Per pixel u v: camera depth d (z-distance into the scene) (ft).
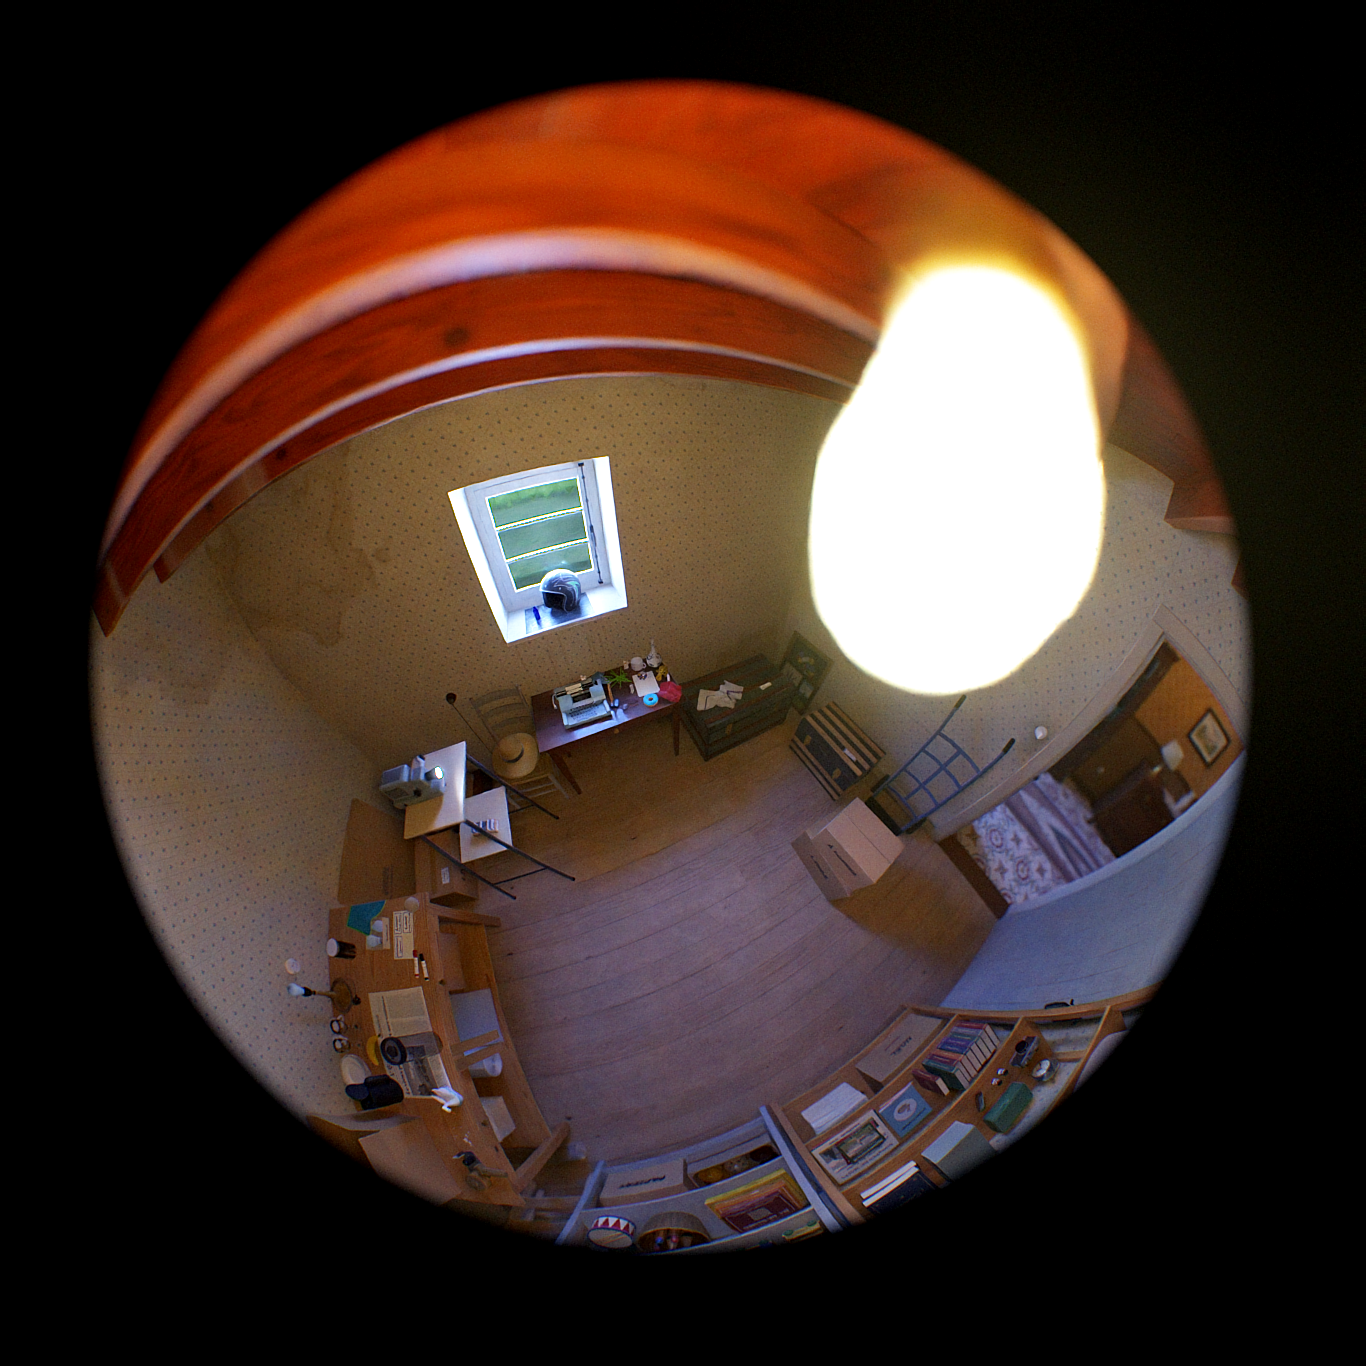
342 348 0.671
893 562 0.209
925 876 4.731
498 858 5.716
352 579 3.277
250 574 2.057
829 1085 1.894
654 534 5.414
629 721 5.837
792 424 4.921
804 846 5.341
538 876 5.492
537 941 4.442
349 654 3.845
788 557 7.273
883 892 4.725
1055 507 1.935
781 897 5.054
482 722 6.245
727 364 2.892
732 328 1.690
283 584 2.549
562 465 4.933
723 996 3.705
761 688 7.414
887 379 2.411
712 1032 3.192
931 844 5.243
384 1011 1.535
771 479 5.619
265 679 2.669
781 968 3.985
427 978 2.106
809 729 6.756
